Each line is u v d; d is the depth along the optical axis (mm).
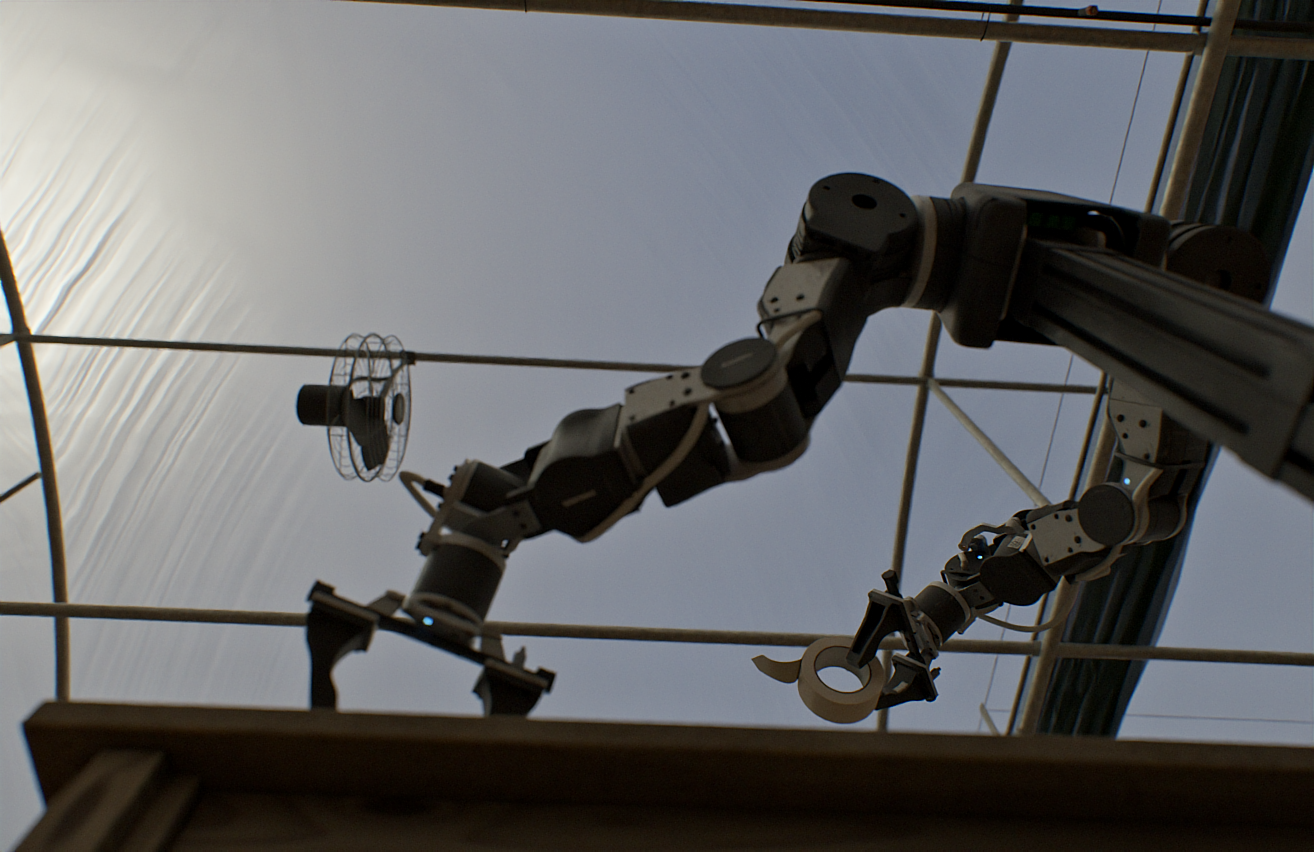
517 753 451
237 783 457
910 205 710
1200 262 707
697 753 453
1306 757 470
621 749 451
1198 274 709
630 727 463
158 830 417
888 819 463
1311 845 463
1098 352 557
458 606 566
